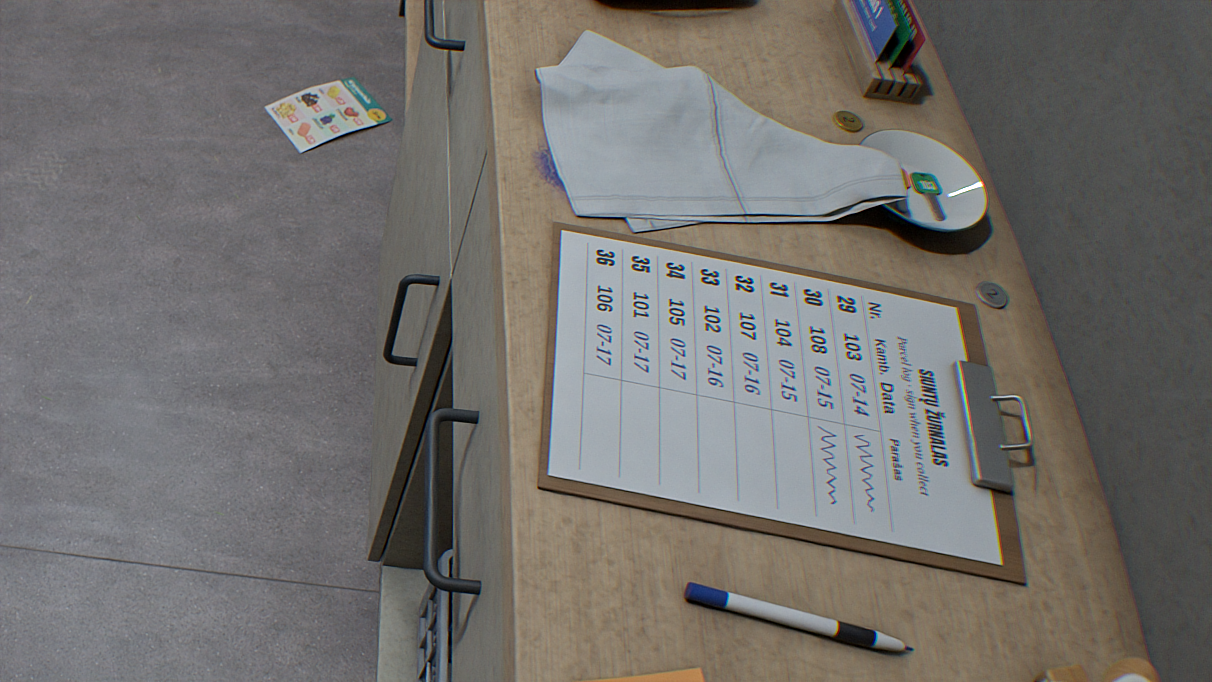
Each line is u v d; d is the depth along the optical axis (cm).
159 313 190.2
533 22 91.1
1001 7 77.4
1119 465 61.8
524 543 64.3
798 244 75.8
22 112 221.4
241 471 171.7
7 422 179.6
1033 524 62.1
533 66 87.8
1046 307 71.1
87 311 191.4
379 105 216.2
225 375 182.0
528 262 76.3
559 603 62.1
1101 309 64.8
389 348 118.5
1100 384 64.4
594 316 72.8
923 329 70.5
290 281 192.3
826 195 76.9
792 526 63.3
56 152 214.2
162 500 169.8
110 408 179.9
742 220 77.0
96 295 193.3
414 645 142.9
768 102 84.3
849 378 68.7
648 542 63.8
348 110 214.6
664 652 59.9
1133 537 59.7
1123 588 59.1
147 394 180.9
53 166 212.0
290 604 158.9
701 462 66.0
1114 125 63.6
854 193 75.2
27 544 167.0
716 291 73.3
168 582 162.1
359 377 180.1
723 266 74.5
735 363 69.9
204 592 160.8
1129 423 61.1
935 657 58.2
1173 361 57.2
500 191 80.2
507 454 68.5
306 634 156.1
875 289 72.8
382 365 159.0
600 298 73.6
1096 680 56.1
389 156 208.1
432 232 117.1
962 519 62.4
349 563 161.8
